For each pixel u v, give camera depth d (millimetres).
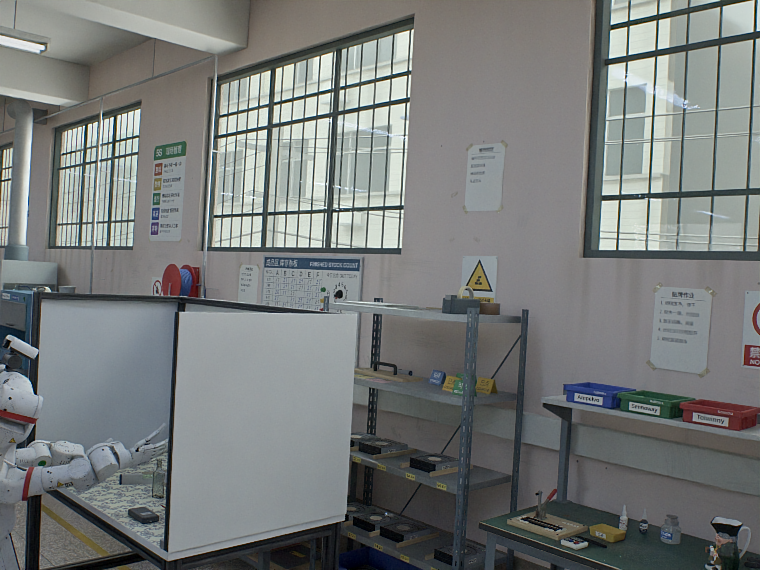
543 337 3096
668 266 2713
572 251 3009
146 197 5771
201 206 5187
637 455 2725
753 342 2481
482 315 2965
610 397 2558
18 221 6948
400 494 3665
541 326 3105
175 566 2394
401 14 3777
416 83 3683
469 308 2859
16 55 6260
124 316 3598
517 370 3185
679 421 2370
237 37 4746
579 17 3019
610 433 2808
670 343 2692
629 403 2506
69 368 3423
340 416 2821
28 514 3292
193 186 5245
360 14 4008
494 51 3334
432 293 3558
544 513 2622
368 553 3668
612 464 2847
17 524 4541
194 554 2419
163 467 3378
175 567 2393
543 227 3115
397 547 3136
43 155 7494
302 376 2688
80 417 3468
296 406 2675
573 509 2796
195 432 2397
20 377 2488
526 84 3201
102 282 6317
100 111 6195
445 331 3490
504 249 3258
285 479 2655
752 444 2474
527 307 3159
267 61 4697
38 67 6389
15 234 6943
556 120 3085
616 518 2708
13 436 2388
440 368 3504
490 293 3302
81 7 4178
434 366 3532
